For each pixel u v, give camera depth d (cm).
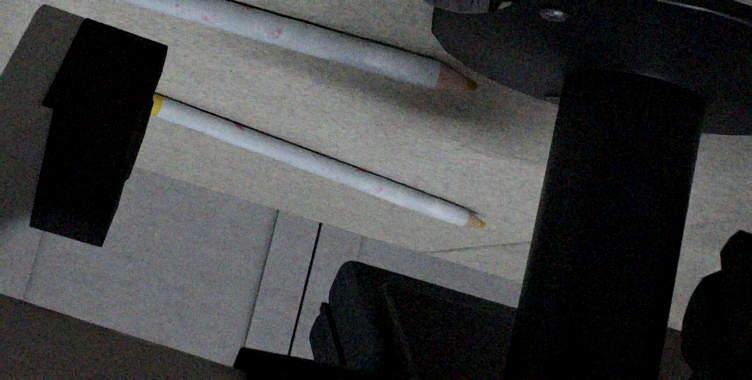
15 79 14.1
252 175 65.8
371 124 49.1
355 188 57.2
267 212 179.5
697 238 53.8
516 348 31.9
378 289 36.7
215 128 53.9
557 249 31.9
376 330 34.6
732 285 15.2
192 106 53.9
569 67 33.6
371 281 37.0
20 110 13.8
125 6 42.2
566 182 32.4
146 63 14.8
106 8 43.0
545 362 31.0
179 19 42.0
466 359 33.6
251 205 179.1
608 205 31.6
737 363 14.4
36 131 13.9
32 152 14.1
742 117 35.1
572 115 33.0
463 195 57.4
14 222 14.7
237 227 178.0
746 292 15.1
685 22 29.9
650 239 31.5
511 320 36.6
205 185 72.5
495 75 37.5
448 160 51.6
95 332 11.0
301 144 55.7
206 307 175.0
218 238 177.0
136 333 171.8
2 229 14.5
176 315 173.7
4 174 13.9
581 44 32.5
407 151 51.9
